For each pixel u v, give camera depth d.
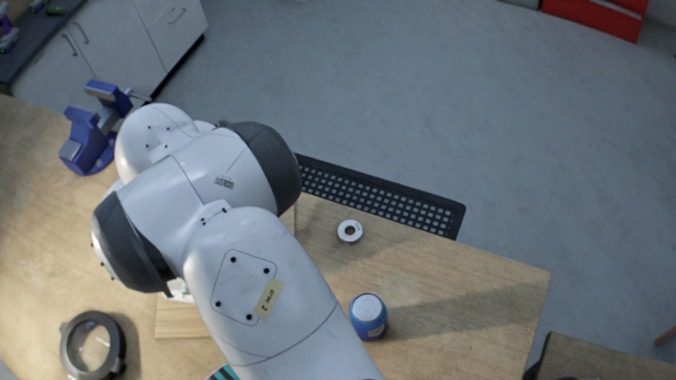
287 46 2.774
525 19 2.732
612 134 2.215
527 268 0.975
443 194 2.135
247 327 0.355
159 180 0.418
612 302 1.772
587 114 2.296
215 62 2.774
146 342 0.972
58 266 1.095
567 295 1.820
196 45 2.863
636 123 2.237
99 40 2.044
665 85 2.367
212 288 0.357
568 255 1.911
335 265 1.029
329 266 1.029
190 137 0.489
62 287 1.062
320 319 0.375
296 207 1.115
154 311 1.010
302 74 2.630
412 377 0.886
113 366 0.916
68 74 1.936
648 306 1.731
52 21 1.756
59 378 0.934
